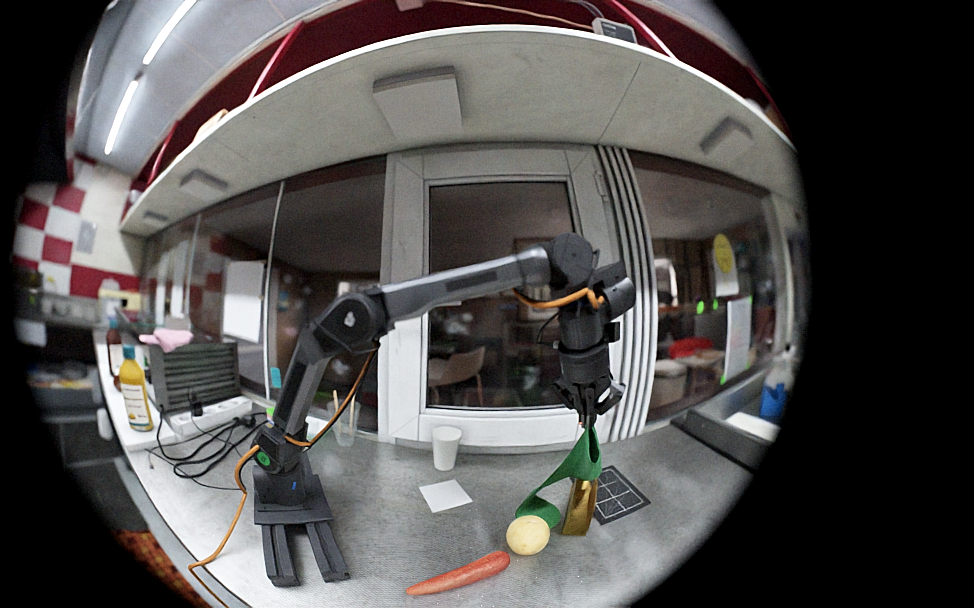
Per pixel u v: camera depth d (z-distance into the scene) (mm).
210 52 561
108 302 844
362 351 274
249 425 538
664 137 401
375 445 574
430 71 408
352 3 524
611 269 242
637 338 445
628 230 500
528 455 472
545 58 328
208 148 584
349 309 262
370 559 179
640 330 445
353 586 118
